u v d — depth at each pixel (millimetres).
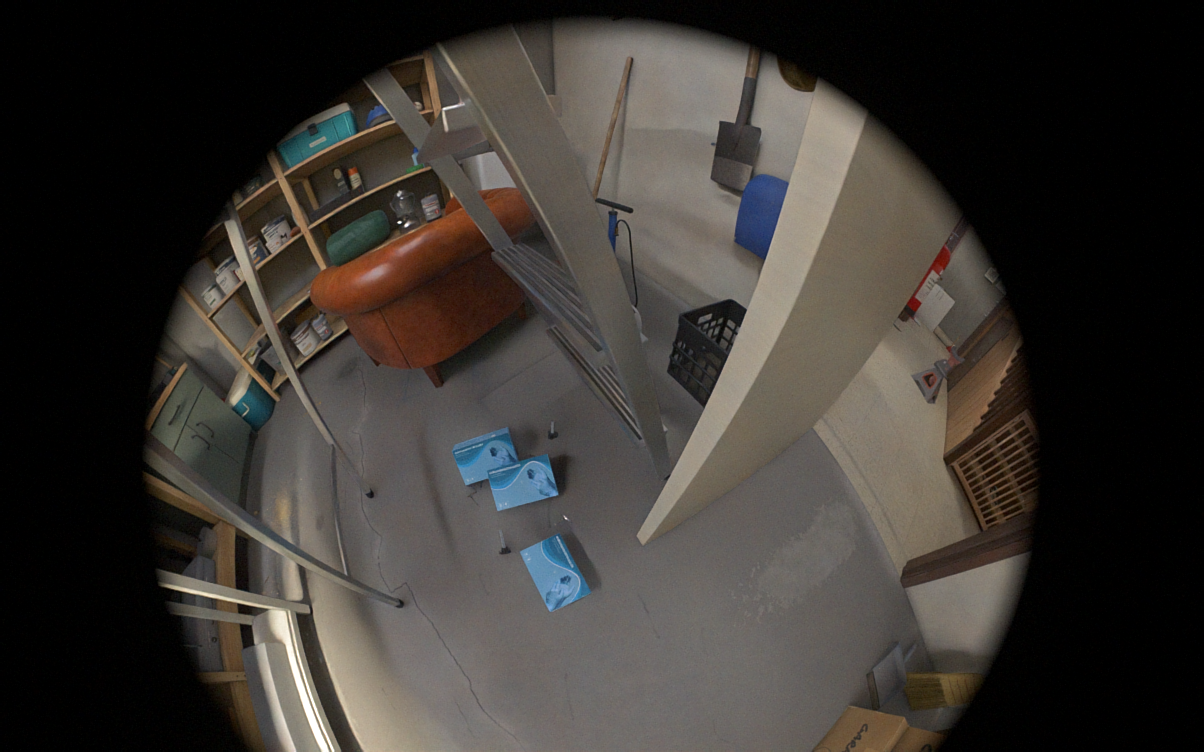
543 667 667
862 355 489
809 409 562
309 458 955
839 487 895
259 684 278
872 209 76
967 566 337
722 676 635
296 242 740
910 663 481
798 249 118
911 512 817
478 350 1191
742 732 527
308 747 256
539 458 841
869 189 60
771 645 663
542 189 128
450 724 548
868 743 271
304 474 916
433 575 773
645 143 767
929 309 2034
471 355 1178
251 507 813
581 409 1036
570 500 889
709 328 1042
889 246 121
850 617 658
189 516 409
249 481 885
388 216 1085
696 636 701
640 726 575
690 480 417
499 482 824
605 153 859
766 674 618
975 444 656
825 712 497
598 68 460
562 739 555
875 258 133
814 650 628
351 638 635
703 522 855
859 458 956
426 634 686
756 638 680
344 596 703
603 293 237
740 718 555
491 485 821
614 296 246
